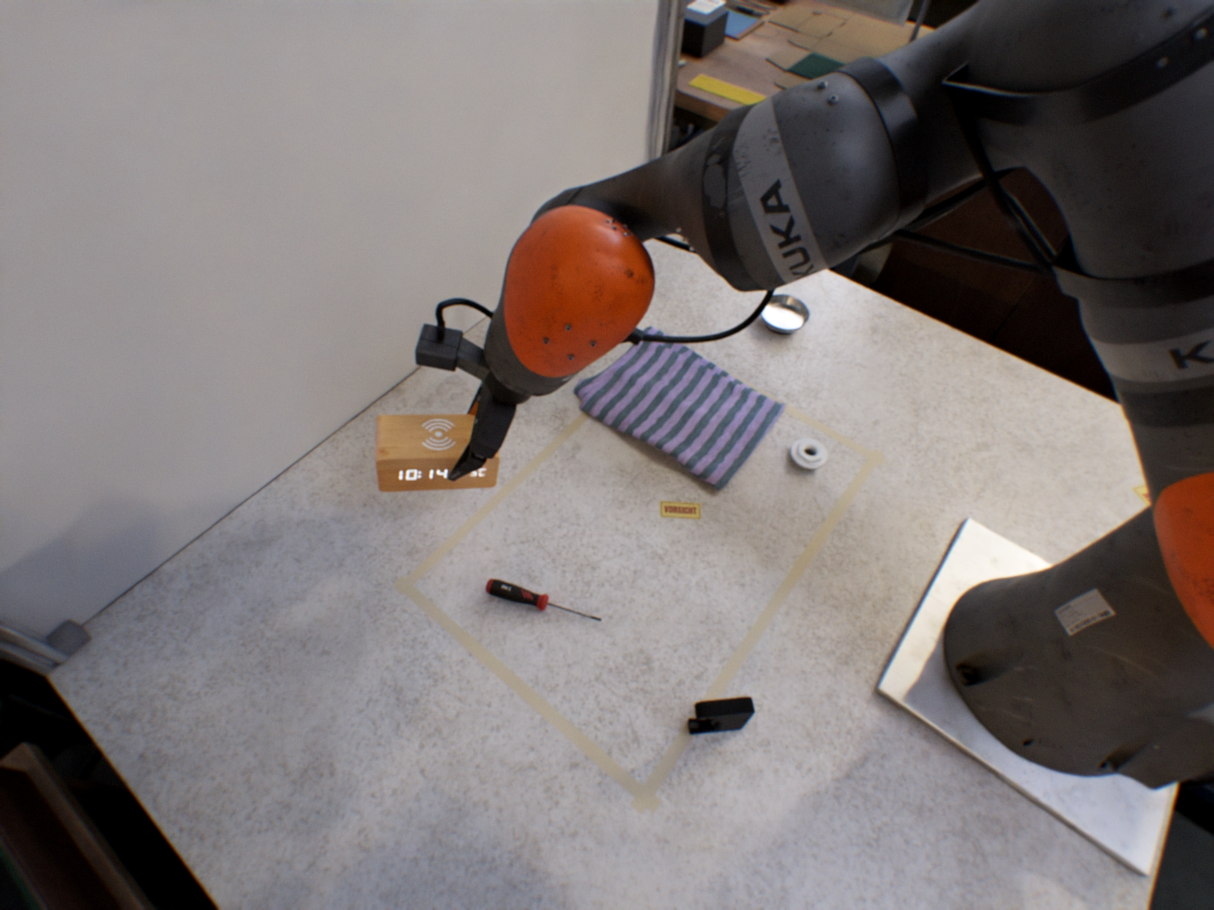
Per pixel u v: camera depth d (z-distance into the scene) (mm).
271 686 787
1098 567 644
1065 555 902
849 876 683
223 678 792
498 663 806
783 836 703
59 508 721
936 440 1014
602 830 704
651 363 1087
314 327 867
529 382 631
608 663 808
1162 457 471
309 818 707
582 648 818
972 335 1520
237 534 905
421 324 1035
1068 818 705
